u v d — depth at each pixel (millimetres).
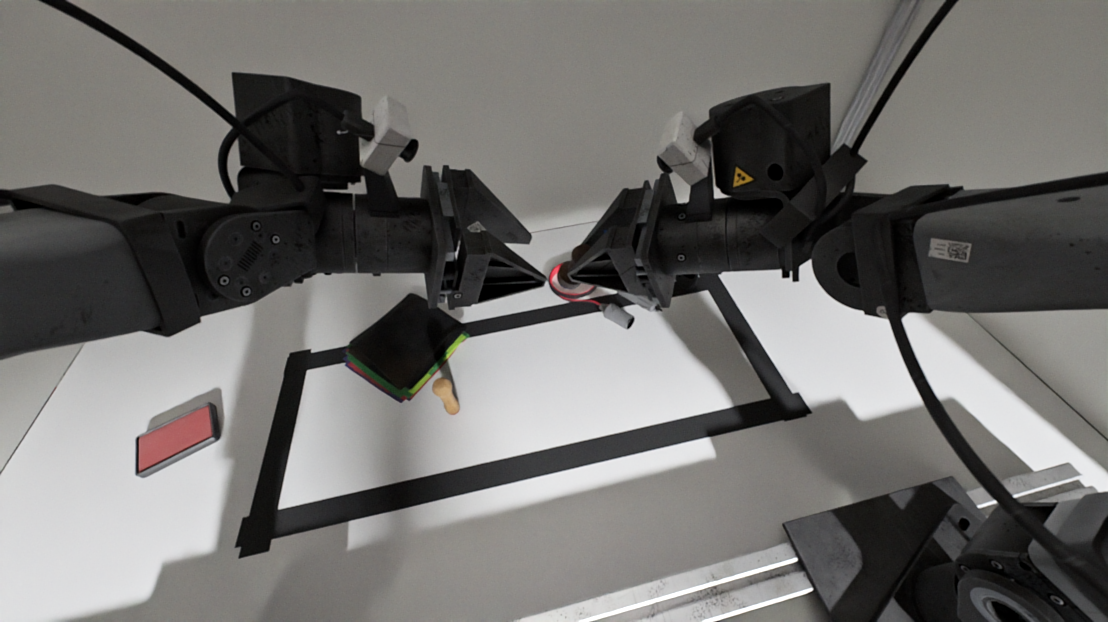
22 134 489
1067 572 229
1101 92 440
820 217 272
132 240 180
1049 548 119
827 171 275
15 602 421
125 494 487
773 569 389
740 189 297
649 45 571
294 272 259
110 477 500
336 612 407
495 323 632
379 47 504
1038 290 186
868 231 232
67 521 470
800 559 386
